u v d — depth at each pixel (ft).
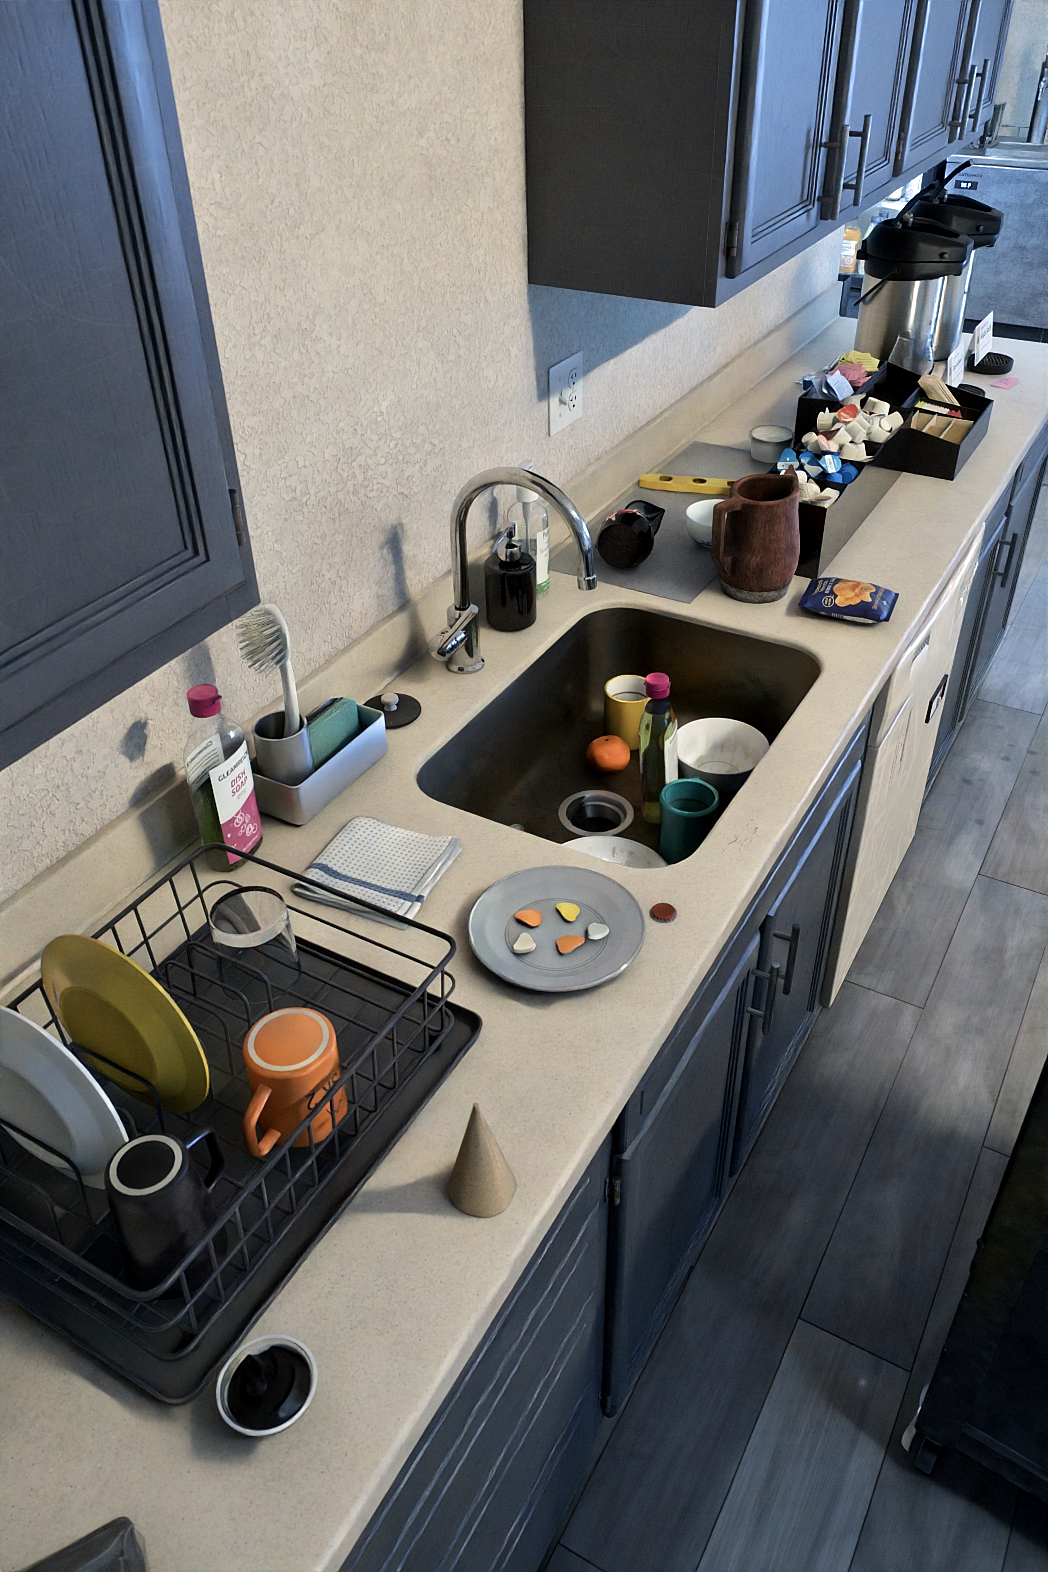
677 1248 5.753
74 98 2.314
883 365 8.211
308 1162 3.266
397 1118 3.680
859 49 6.035
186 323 2.680
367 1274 3.275
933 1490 5.577
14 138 2.229
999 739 10.458
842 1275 6.447
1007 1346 5.473
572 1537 5.442
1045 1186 4.132
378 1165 3.530
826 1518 5.488
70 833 4.282
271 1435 2.937
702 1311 6.297
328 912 4.445
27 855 4.134
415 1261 3.304
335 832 4.824
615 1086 3.777
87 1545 2.692
